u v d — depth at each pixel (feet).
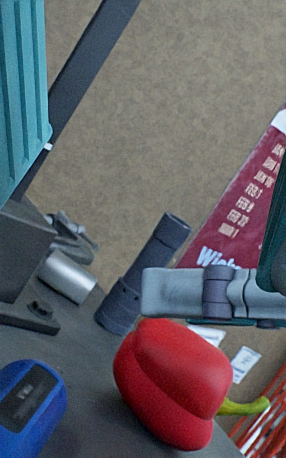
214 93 3.027
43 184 2.791
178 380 1.477
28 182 1.656
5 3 0.288
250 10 2.900
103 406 1.540
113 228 3.116
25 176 1.643
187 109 2.992
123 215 3.108
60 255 2.002
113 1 1.533
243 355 4.212
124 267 3.281
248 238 3.656
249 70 3.068
